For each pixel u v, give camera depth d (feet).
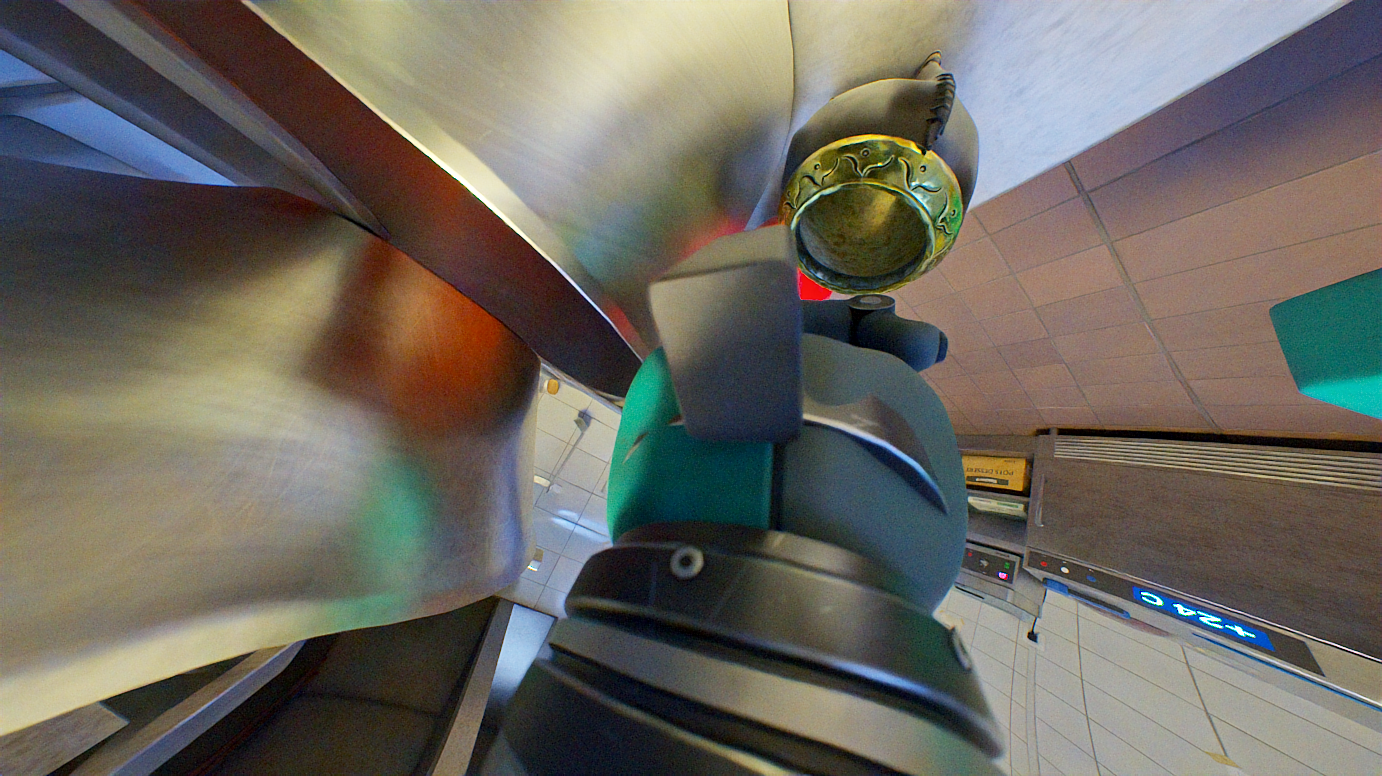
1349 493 2.686
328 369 0.216
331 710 2.742
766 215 0.789
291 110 0.422
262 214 0.224
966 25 0.325
